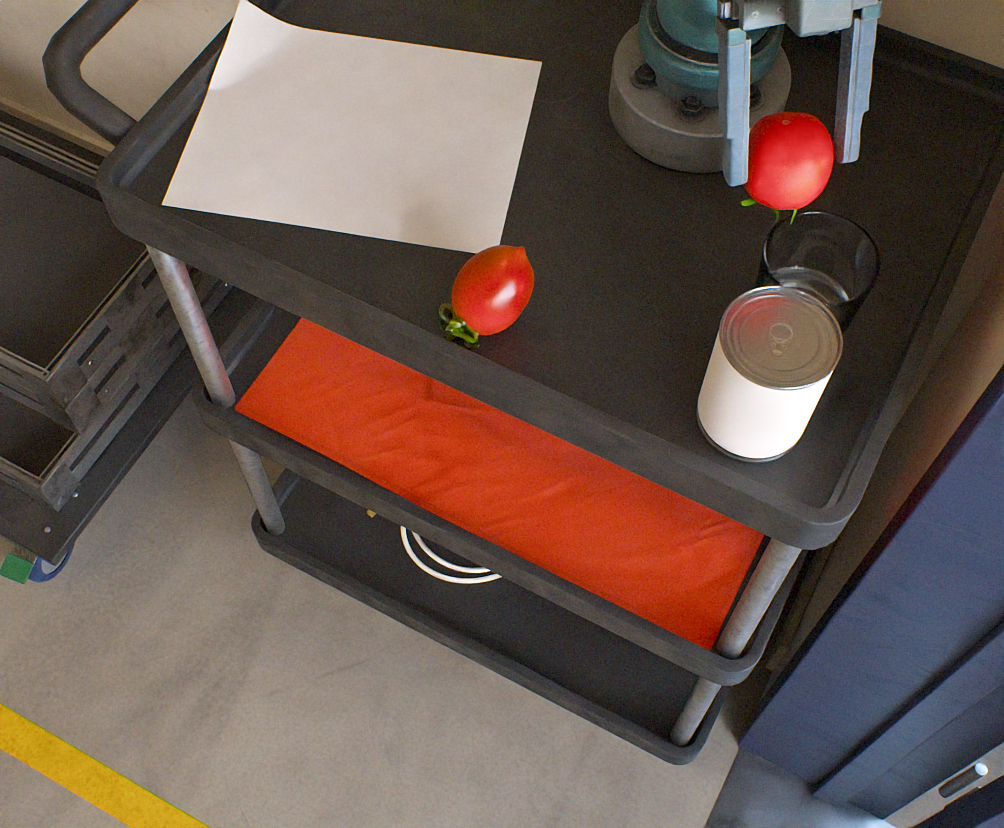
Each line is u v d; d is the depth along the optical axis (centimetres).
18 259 161.9
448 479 125.0
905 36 104.6
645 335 92.3
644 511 123.3
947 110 103.4
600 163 100.5
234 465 182.6
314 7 109.1
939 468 89.4
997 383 80.5
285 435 127.5
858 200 98.7
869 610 111.1
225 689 166.0
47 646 168.8
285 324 134.2
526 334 92.3
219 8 154.5
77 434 160.6
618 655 152.1
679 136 96.4
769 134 75.5
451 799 159.0
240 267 94.0
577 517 123.0
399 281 94.6
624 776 160.5
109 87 184.7
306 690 166.0
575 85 104.7
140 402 170.1
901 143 101.6
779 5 67.7
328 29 107.8
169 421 186.2
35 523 162.0
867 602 110.0
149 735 162.9
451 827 157.3
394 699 165.4
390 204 98.2
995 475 84.8
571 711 150.7
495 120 102.6
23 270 161.1
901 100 104.0
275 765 161.0
